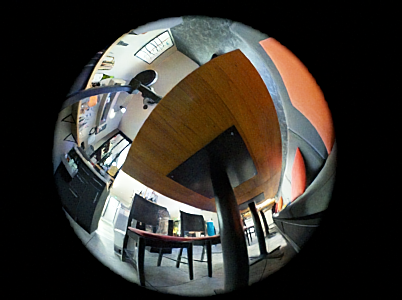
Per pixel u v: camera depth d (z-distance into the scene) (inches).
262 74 13.03
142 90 15.53
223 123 9.16
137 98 56.35
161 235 14.35
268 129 9.29
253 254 13.61
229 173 13.97
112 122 52.91
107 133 54.86
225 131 9.53
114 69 12.11
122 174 118.88
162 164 12.59
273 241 15.27
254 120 8.71
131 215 19.98
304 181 8.25
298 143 12.49
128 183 135.12
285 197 36.43
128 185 139.84
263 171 14.92
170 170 13.39
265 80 14.37
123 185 142.01
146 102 22.70
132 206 22.91
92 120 23.98
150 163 12.43
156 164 12.57
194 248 64.90
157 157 11.78
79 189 10.85
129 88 13.22
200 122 9.09
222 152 11.31
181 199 19.81
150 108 64.54
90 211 11.44
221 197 9.97
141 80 13.45
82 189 12.81
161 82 51.03
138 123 71.74
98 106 22.56
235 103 7.67
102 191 24.09
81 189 12.16
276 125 8.75
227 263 3.08
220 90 6.90
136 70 27.64
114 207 189.66
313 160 6.64
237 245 4.53
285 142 27.00
